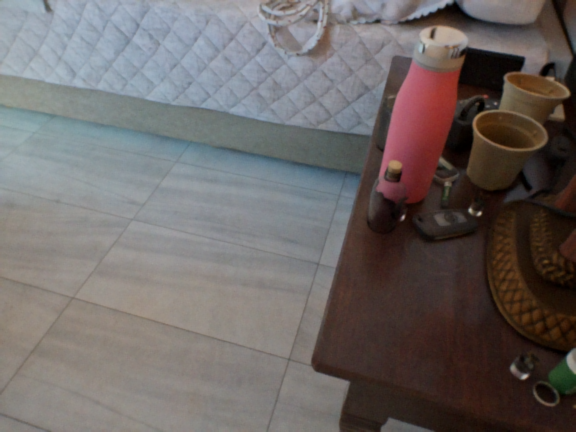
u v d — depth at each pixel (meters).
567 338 0.437
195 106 1.371
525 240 0.503
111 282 1.177
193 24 1.175
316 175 1.503
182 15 1.168
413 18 1.132
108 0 1.207
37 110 1.625
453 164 0.653
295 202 1.407
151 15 1.195
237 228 1.323
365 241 0.543
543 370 0.428
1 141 1.615
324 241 1.291
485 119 0.607
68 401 0.954
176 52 1.258
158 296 1.148
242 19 1.133
